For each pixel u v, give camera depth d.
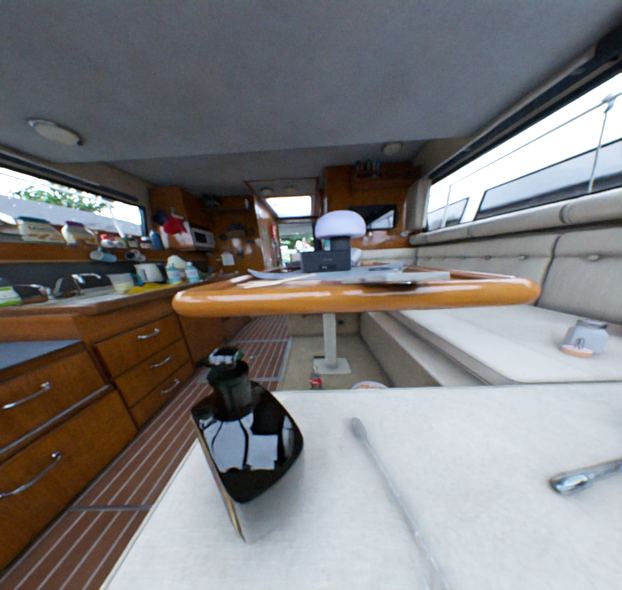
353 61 0.611
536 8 0.497
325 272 0.610
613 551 0.147
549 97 0.717
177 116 0.804
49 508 0.548
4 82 0.622
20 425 0.527
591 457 0.213
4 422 0.501
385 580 0.139
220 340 1.625
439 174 1.354
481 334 0.544
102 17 0.471
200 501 0.191
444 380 0.497
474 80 0.704
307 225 4.906
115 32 0.503
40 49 0.534
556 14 0.512
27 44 0.520
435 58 0.614
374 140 1.050
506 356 0.431
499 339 0.509
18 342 0.681
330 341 0.920
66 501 0.585
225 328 1.729
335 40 0.548
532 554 0.148
